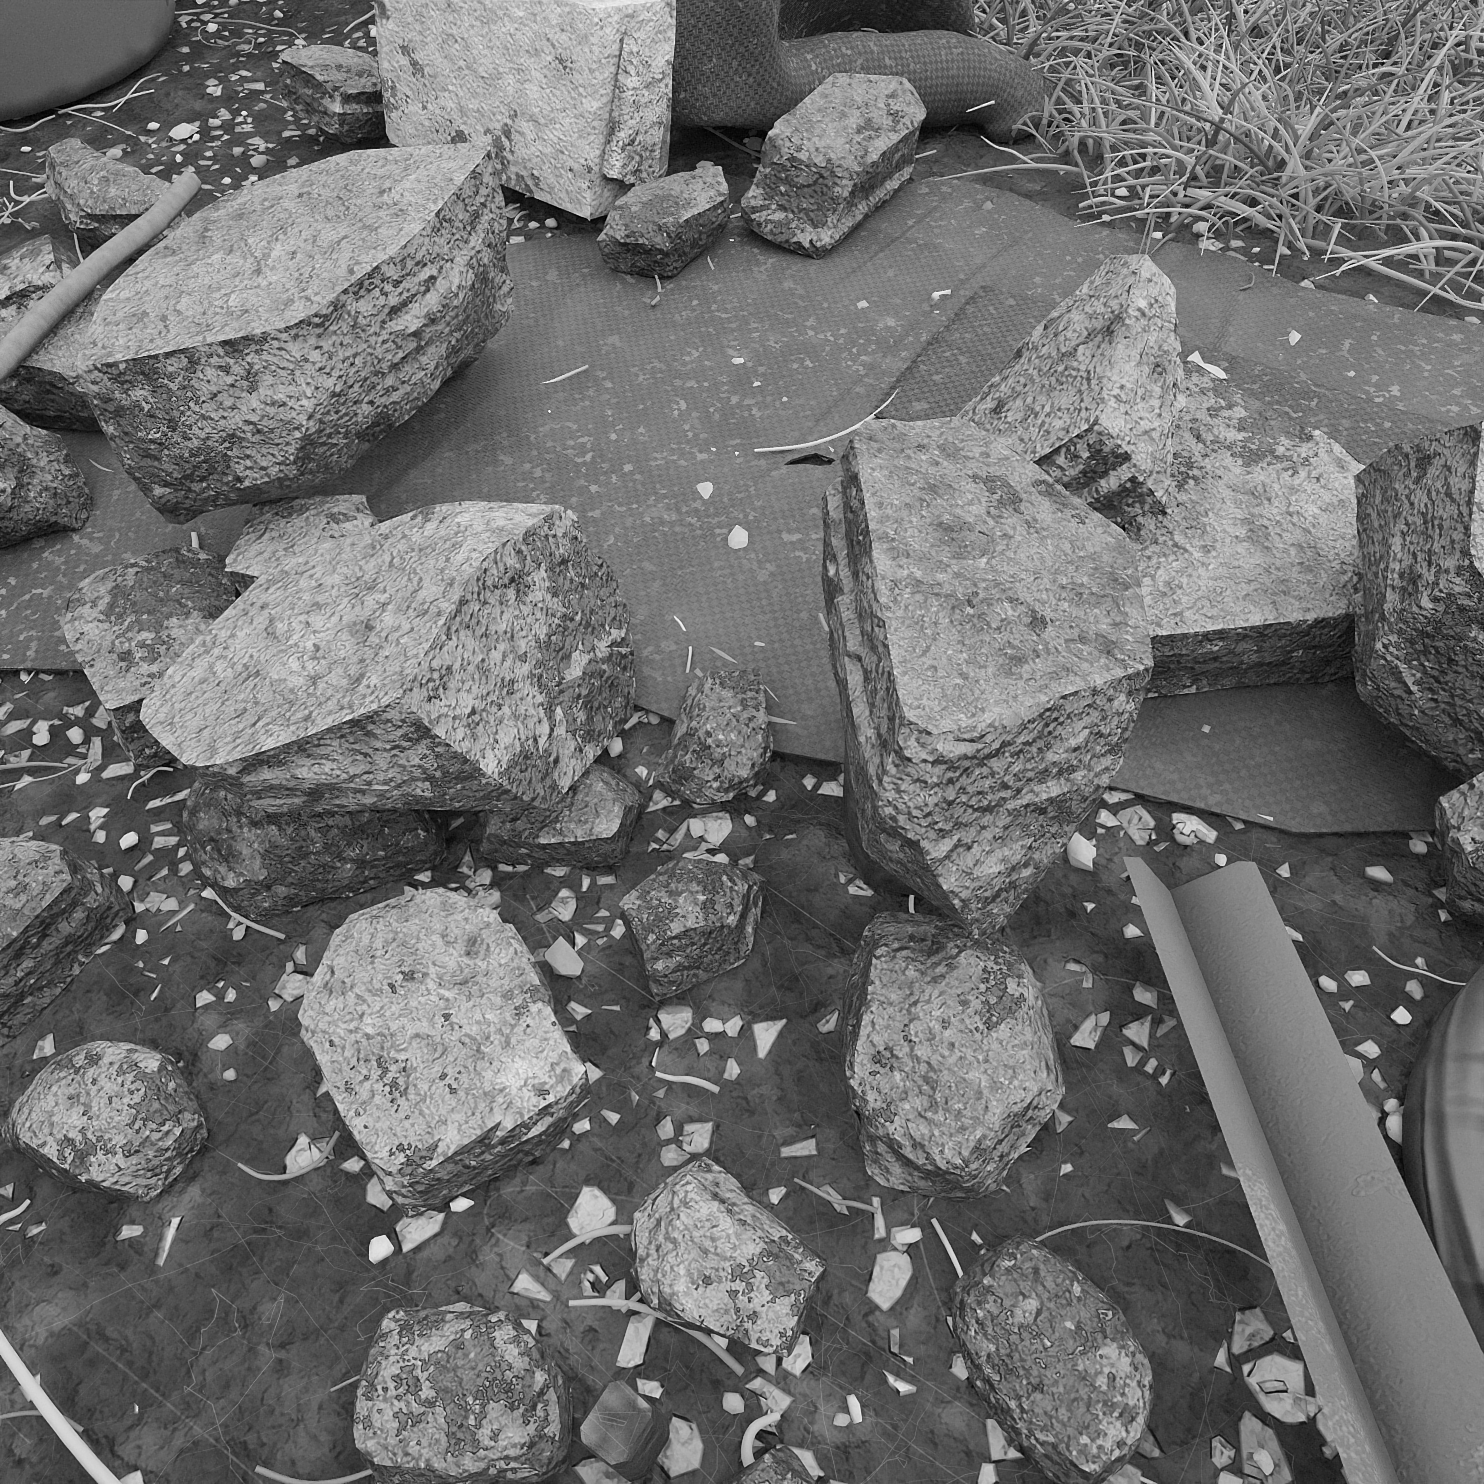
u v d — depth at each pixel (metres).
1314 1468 0.280
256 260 0.413
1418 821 0.385
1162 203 0.617
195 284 0.404
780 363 0.550
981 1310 0.289
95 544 0.489
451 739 0.331
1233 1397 0.290
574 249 0.619
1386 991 0.355
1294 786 0.396
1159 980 0.358
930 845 0.287
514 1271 0.316
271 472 0.402
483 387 0.547
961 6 0.664
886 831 0.293
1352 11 0.716
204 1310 0.312
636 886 0.387
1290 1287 0.256
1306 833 0.386
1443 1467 0.242
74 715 0.441
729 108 0.637
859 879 0.383
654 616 0.454
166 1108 0.326
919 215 0.629
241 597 0.383
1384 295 0.574
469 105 0.619
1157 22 0.735
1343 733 0.409
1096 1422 0.272
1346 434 0.503
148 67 0.784
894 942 0.340
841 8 0.676
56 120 0.744
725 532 0.480
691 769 0.391
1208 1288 0.304
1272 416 0.455
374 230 0.415
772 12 0.601
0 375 0.487
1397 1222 0.271
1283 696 0.419
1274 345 0.547
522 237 0.636
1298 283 0.584
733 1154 0.333
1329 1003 0.354
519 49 0.582
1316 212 0.626
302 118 0.739
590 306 0.585
